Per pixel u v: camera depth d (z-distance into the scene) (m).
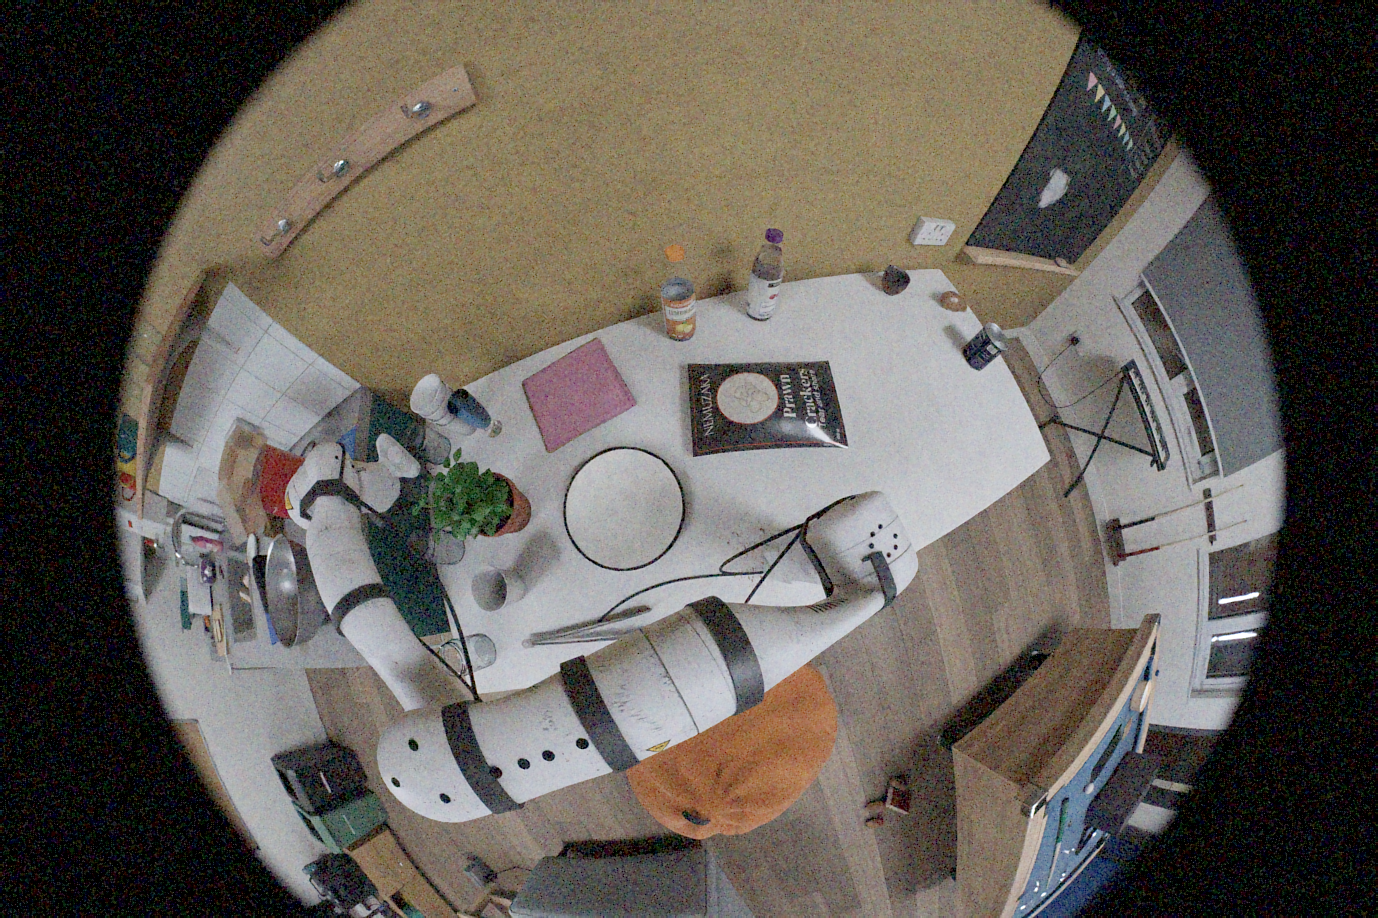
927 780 0.961
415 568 0.587
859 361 0.698
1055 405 1.512
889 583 0.254
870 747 1.056
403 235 0.311
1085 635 0.767
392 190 0.232
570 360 0.686
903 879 0.709
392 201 0.248
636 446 0.646
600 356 0.686
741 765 0.793
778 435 0.603
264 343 0.235
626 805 0.995
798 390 0.616
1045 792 0.287
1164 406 0.581
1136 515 0.900
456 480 0.415
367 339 0.433
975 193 0.505
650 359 0.699
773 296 0.644
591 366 0.680
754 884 0.817
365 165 0.160
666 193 0.463
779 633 0.219
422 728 0.126
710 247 0.618
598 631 0.554
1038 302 1.214
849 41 0.182
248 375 0.239
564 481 0.629
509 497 0.538
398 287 0.388
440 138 0.208
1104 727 0.298
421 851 0.687
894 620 1.218
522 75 0.180
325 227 0.194
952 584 1.246
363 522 0.462
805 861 0.859
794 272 0.758
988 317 1.287
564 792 1.002
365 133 0.117
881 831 0.885
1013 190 0.454
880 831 0.886
